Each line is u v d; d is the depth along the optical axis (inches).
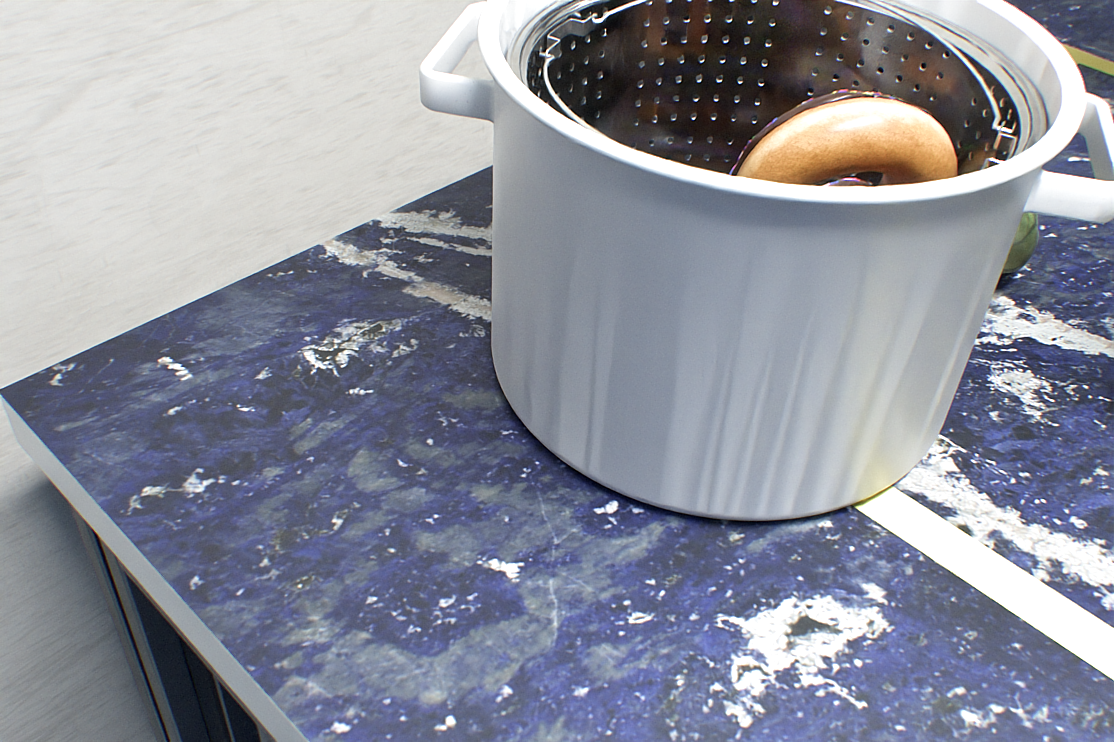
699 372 16.17
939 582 17.67
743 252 14.67
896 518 18.66
